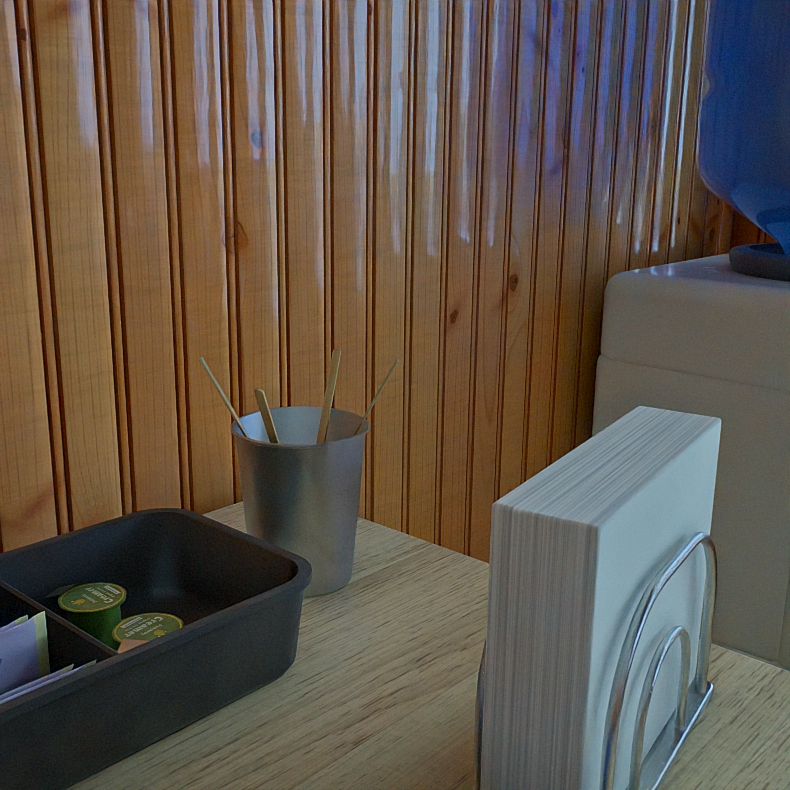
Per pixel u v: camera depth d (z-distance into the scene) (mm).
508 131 852
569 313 983
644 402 943
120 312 598
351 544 537
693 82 1090
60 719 355
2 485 558
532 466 984
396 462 820
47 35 529
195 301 635
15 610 431
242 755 392
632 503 320
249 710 423
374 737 405
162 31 582
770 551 885
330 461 504
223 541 489
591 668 308
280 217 677
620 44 964
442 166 795
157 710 390
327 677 450
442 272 821
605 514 305
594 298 1014
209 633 401
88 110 555
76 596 456
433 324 823
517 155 869
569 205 947
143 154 587
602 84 951
